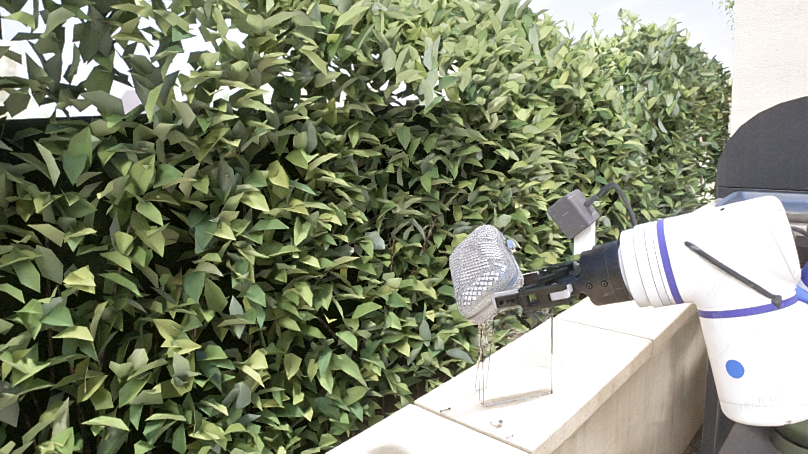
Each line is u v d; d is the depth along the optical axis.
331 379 1.103
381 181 1.328
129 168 0.838
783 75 2.716
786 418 0.519
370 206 1.238
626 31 2.767
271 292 1.161
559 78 1.675
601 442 1.137
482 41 1.330
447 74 1.305
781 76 2.723
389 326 1.213
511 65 1.585
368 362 1.223
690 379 1.627
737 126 2.910
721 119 3.066
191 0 0.912
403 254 1.371
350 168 1.162
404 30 1.309
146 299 0.892
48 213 0.759
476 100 1.300
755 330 0.531
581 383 1.048
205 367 0.908
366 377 1.221
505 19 1.494
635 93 2.269
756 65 2.794
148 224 0.876
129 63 0.854
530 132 1.434
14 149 0.798
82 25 0.769
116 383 0.874
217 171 0.916
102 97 0.772
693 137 2.831
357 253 1.224
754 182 1.127
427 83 1.149
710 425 1.277
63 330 0.755
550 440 0.890
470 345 1.486
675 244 0.575
